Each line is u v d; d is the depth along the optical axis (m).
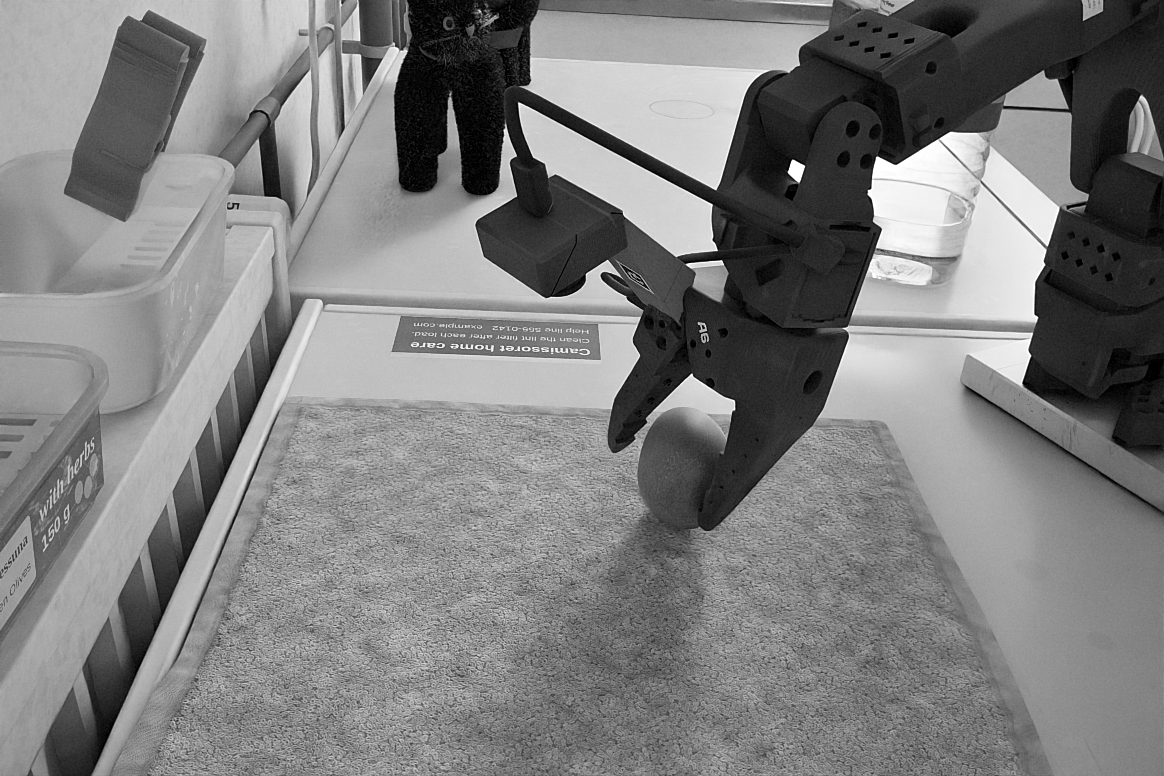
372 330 0.603
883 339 0.630
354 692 0.368
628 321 0.629
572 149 0.897
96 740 0.374
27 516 0.304
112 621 0.385
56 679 0.335
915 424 0.550
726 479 0.410
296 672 0.374
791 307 0.358
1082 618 0.429
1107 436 0.514
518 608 0.409
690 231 0.757
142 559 0.413
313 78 0.892
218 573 0.415
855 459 0.511
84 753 0.368
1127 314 0.467
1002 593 0.439
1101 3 0.360
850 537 0.459
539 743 0.354
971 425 0.552
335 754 0.345
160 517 0.439
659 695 0.375
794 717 0.370
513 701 0.369
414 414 0.521
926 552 0.453
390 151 0.866
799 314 0.363
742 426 0.397
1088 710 0.387
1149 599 0.442
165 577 0.454
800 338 0.368
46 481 0.314
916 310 0.667
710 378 0.393
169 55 0.464
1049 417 0.538
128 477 0.384
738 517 0.466
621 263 0.378
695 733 0.361
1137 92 0.450
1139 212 0.457
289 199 1.078
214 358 0.484
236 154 0.755
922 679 0.389
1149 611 0.435
